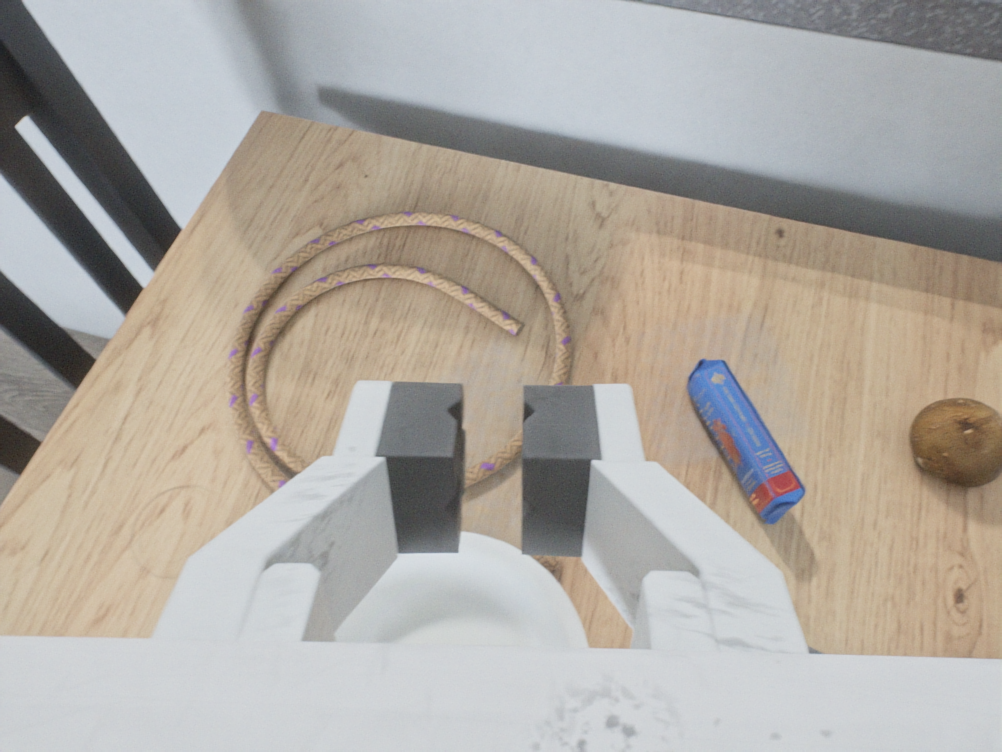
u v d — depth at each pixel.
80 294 1.316
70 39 0.777
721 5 0.549
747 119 0.624
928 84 0.555
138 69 0.785
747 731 0.052
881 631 0.458
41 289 1.346
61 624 0.464
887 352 0.557
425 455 0.088
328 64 0.704
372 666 0.057
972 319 0.570
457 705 0.053
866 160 0.625
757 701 0.054
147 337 0.569
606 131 0.677
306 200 0.637
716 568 0.072
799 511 0.496
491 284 0.591
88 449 0.523
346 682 0.055
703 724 0.052
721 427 0.497
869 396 0.538
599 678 0.056
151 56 0.764
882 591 0.470
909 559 0.480
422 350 0.561
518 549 0.436
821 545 0.484
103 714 0.053
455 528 0.095
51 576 0.479
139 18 0.724
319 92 0.738
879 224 0.678
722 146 0.655
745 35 0.563
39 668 0.057
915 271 0.594
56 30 0.772
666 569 0.078
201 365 0.556
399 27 0.646
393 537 0.095
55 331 0.621
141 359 0.559
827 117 0.602
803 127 0.616
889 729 0.052
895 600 0.467
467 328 0.570
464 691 0.054
